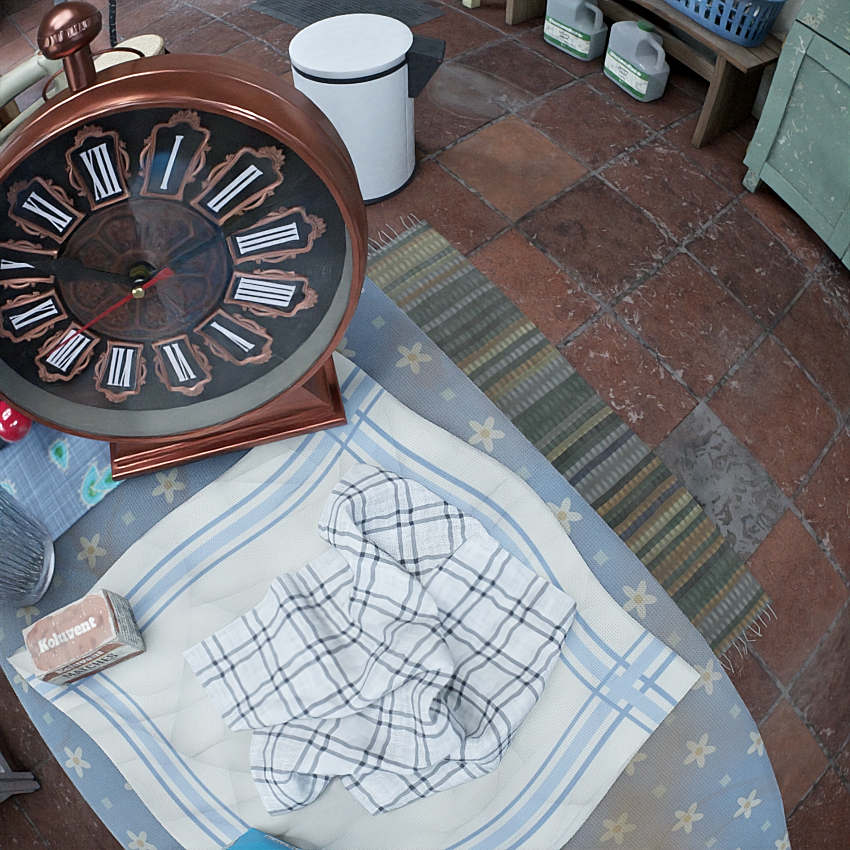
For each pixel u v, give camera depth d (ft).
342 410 1.361
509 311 4.787
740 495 4.308
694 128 5.577
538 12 6.141
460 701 1.176
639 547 4.188
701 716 1.165
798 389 4.586
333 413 1.358
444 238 5.023
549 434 4.458
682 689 1.185
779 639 3.942
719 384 4.605
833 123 3.580
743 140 5.581
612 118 5.562
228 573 1.278
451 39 6.002
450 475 1.343
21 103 6.180
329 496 1.299
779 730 3.702
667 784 1.118
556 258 4.968
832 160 3.926
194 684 1.201
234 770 1.140
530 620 1.214
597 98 5.667
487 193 5.188
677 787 1.114
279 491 1.335
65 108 0.660
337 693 1.123
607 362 4.656
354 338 1.453
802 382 4.607
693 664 1.204
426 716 1.026
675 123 5.595
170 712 1.177
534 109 5.575
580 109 5.593
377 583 1.194
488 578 1.236
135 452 1.301
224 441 1.340
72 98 0.672
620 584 1.266
